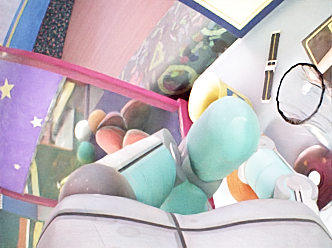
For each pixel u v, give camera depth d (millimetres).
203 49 937
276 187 130
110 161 68
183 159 116
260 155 148
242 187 657
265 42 704
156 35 1043
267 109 675
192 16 913
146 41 1086
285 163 146
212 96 700
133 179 70
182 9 959
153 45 1044
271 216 56
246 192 650
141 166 77
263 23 716
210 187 121
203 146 108
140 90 847
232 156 106
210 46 934
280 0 679
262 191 140
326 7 607
